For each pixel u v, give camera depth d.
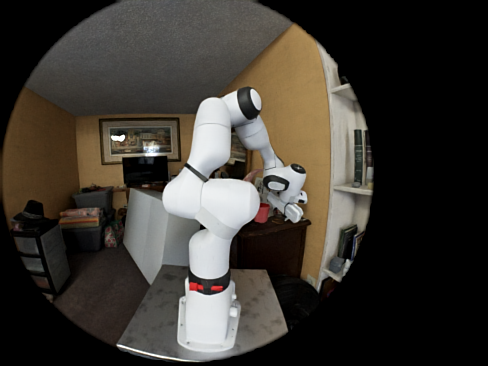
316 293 0.698
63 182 2.207
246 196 0.348
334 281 0.822
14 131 1.251
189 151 3.087
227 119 0.443
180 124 3.014
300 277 0.968
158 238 1.353
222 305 0.364
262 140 0.612
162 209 1.367
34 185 1.575
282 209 0.805
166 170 2.741
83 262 1.802
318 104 0.805
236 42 1.108
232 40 1.086
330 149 0.768
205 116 0.437
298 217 0.730
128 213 2.132
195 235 0.438
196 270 0.405
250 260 0.841
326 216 0.804
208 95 2.173
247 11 0.794
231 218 0.358
